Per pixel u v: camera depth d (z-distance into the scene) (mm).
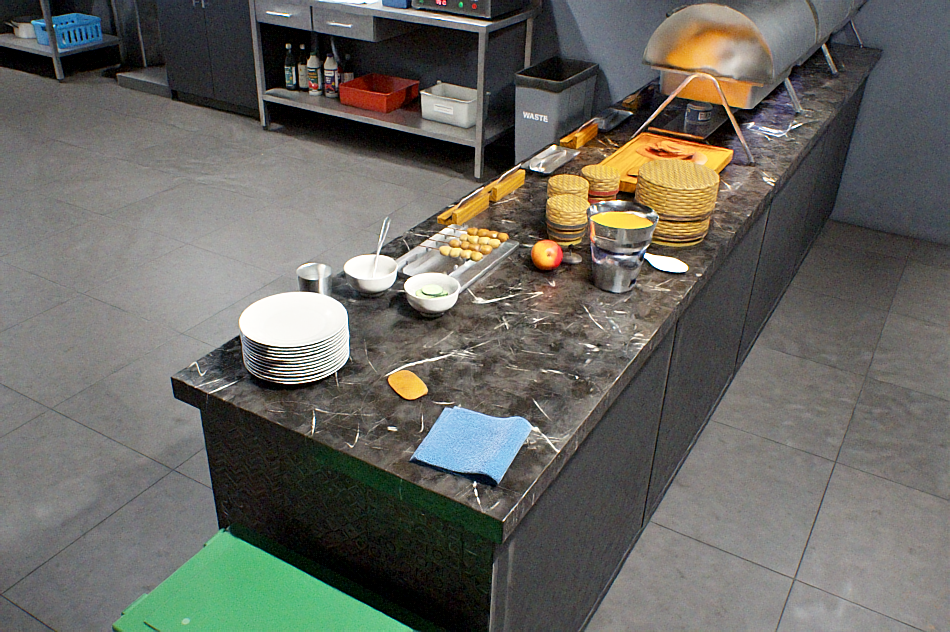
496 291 1939
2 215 4378
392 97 5213
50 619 2228
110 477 2702
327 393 1584
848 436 2983
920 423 3059
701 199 2101
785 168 2678
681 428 2554
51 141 5345
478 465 1391
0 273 3843
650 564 2447
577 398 1591
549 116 4644
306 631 1443
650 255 2094
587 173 2319
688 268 2064
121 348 3342
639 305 1901
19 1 6897
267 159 5173
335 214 4499
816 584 2399
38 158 5086
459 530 1418
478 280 1983
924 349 3493
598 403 1582
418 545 1493
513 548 1495
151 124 5678
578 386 1625
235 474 1701
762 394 3188
